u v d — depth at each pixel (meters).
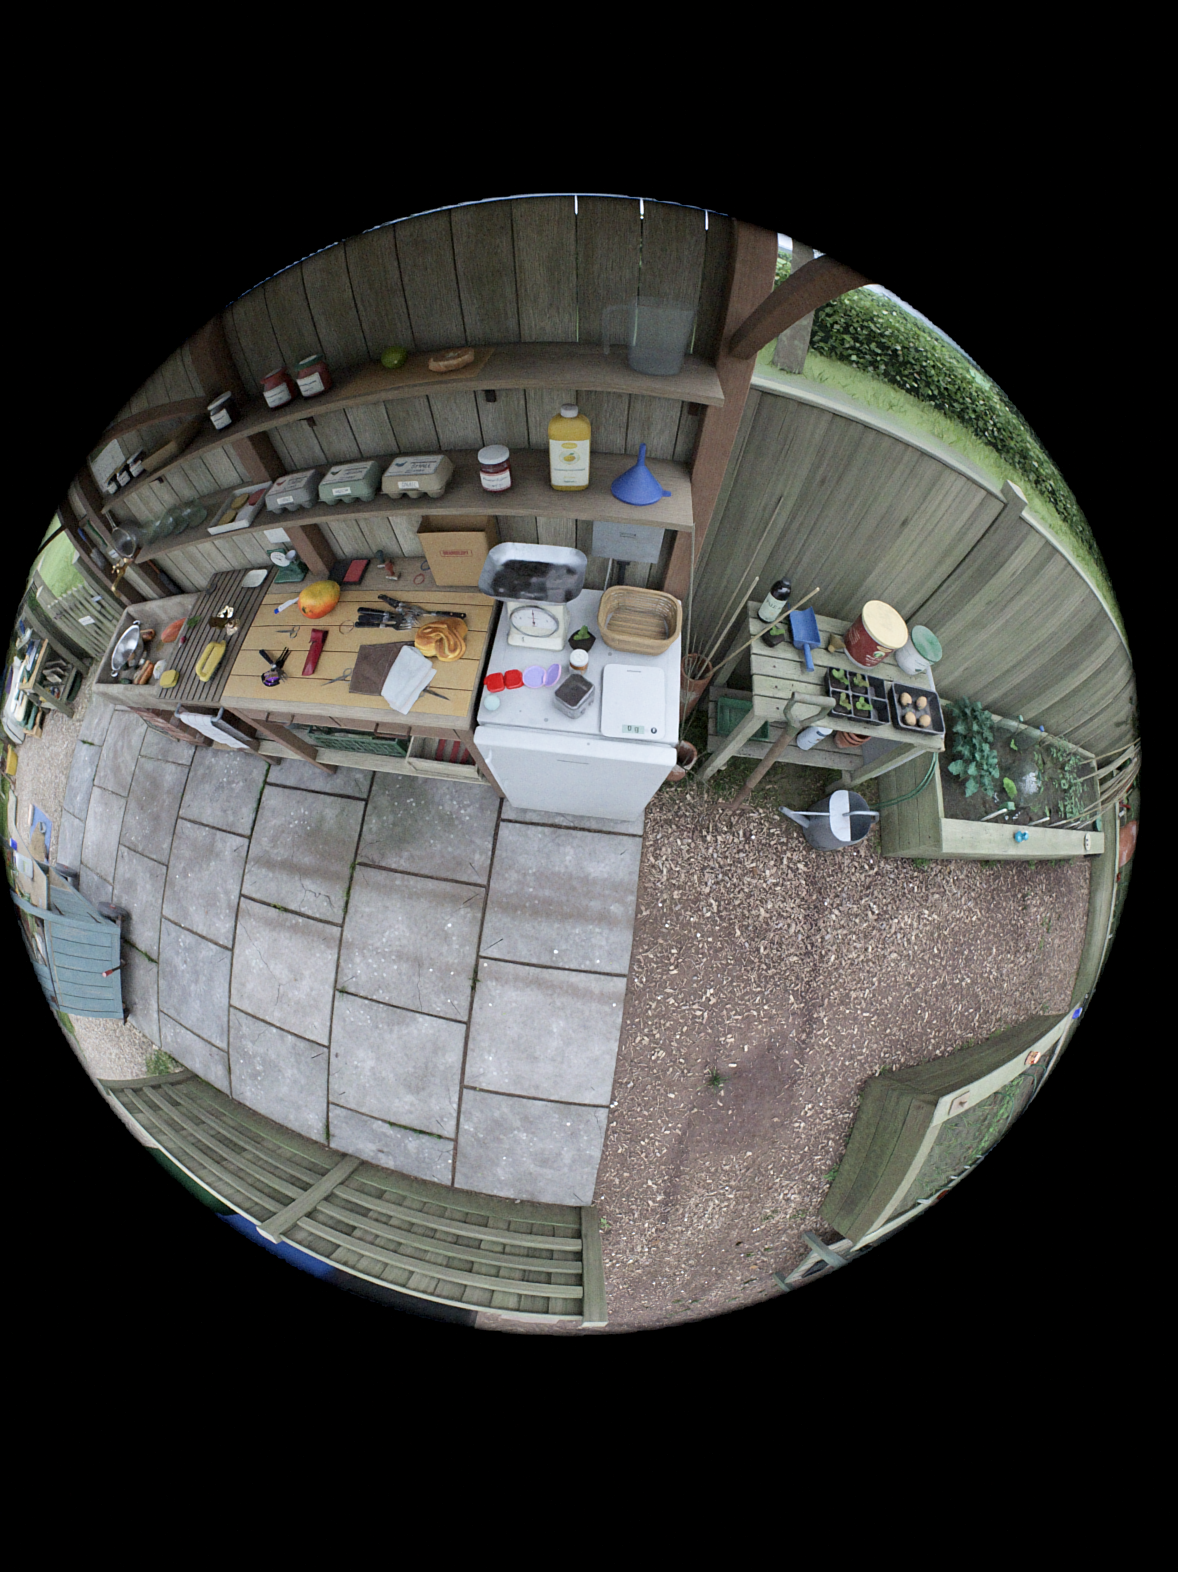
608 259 0.429
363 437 0.892
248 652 1.258
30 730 2.095
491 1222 1.203
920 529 0.979
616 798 1.564
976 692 1.676
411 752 1.740
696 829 1.955
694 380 0.580
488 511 0.869
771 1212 1.292
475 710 1.290
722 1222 1.307
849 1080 1.534
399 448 0.943
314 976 1.742
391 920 1.830
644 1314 0.949
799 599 1.441
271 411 0.624
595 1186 1.437
